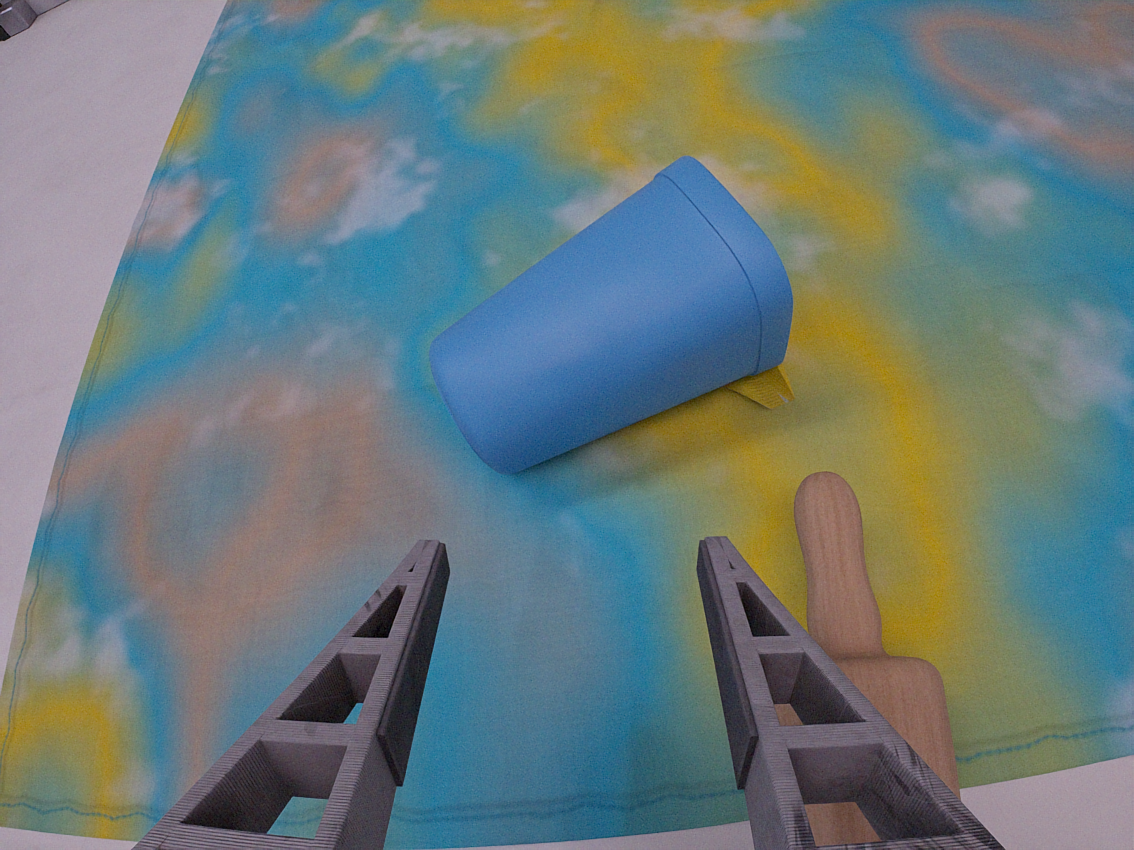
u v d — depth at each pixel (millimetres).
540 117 294
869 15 287
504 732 175
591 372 168
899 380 199
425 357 242
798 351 211
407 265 267
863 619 142
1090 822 134
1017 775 143
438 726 179
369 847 71
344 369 248
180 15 464
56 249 341
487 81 319
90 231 340
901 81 262
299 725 76
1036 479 175
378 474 223
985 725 150
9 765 198
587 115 289
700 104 278
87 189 364
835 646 142
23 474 263
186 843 61
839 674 80
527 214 266
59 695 207
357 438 231
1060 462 176
